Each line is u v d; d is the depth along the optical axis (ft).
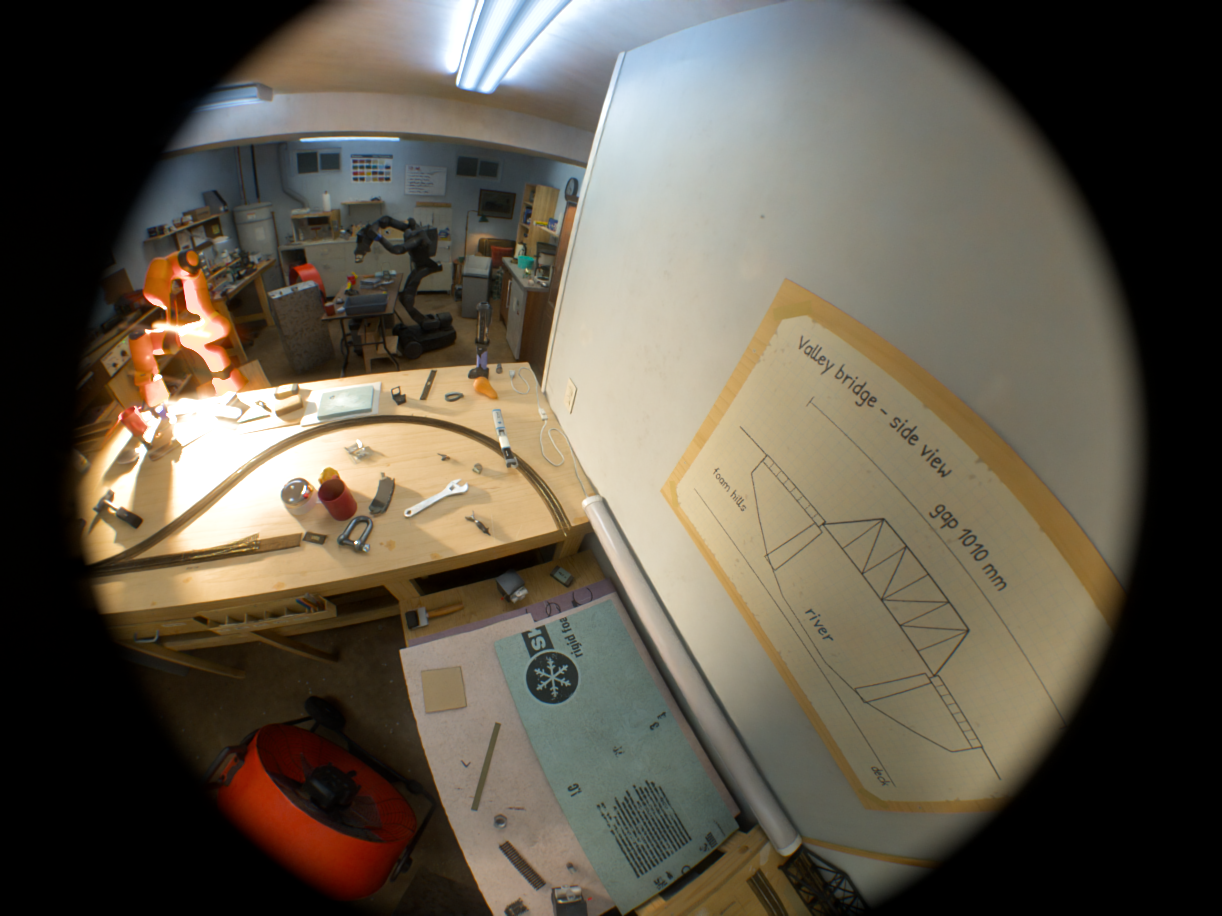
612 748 1.916
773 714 1.498
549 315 9.648
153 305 2.994
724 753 1.635
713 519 1.835
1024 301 0.458
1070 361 0.373
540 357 10.354
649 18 1.041
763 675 1.577
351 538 2.145
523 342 10.252
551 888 1.029
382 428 3.065
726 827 1.490
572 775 1.695
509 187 12.718
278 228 8.383
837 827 0.949
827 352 1.099
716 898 0.862
